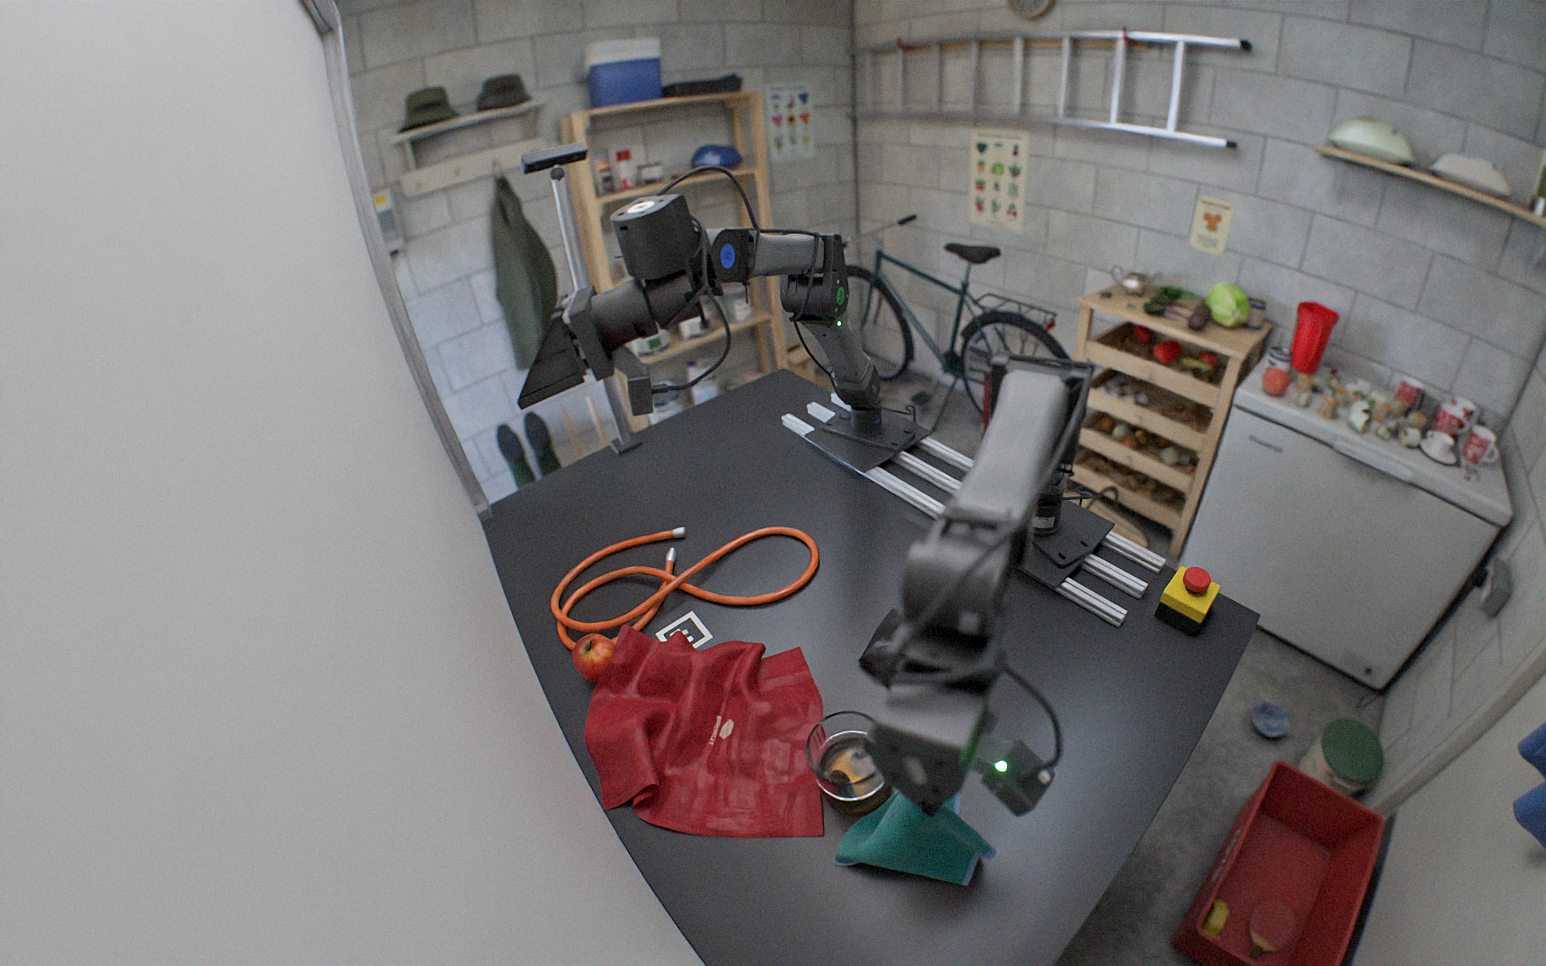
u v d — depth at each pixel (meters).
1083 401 0.428
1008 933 0.438
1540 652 0.731
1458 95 1.105
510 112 1.472
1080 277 2.397
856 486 1.014
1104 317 2.408
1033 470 0.399
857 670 0.697
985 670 0.319
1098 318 2.434
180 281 0.087
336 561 0.189
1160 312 1.826
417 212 1.428
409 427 0.532
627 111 1.914
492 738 0.305
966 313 2.949
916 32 2.302
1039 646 0.736
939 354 2.828
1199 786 1.380
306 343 0.233
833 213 3.027
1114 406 2.070
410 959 0.084
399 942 0.085
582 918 0.236
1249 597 1.793
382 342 0.518
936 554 0.334
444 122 1.259
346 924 0.069
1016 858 0.504
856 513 0.953
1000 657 0.355
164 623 0.055
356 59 0.982
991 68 2.167
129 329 0.056
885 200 2.964
